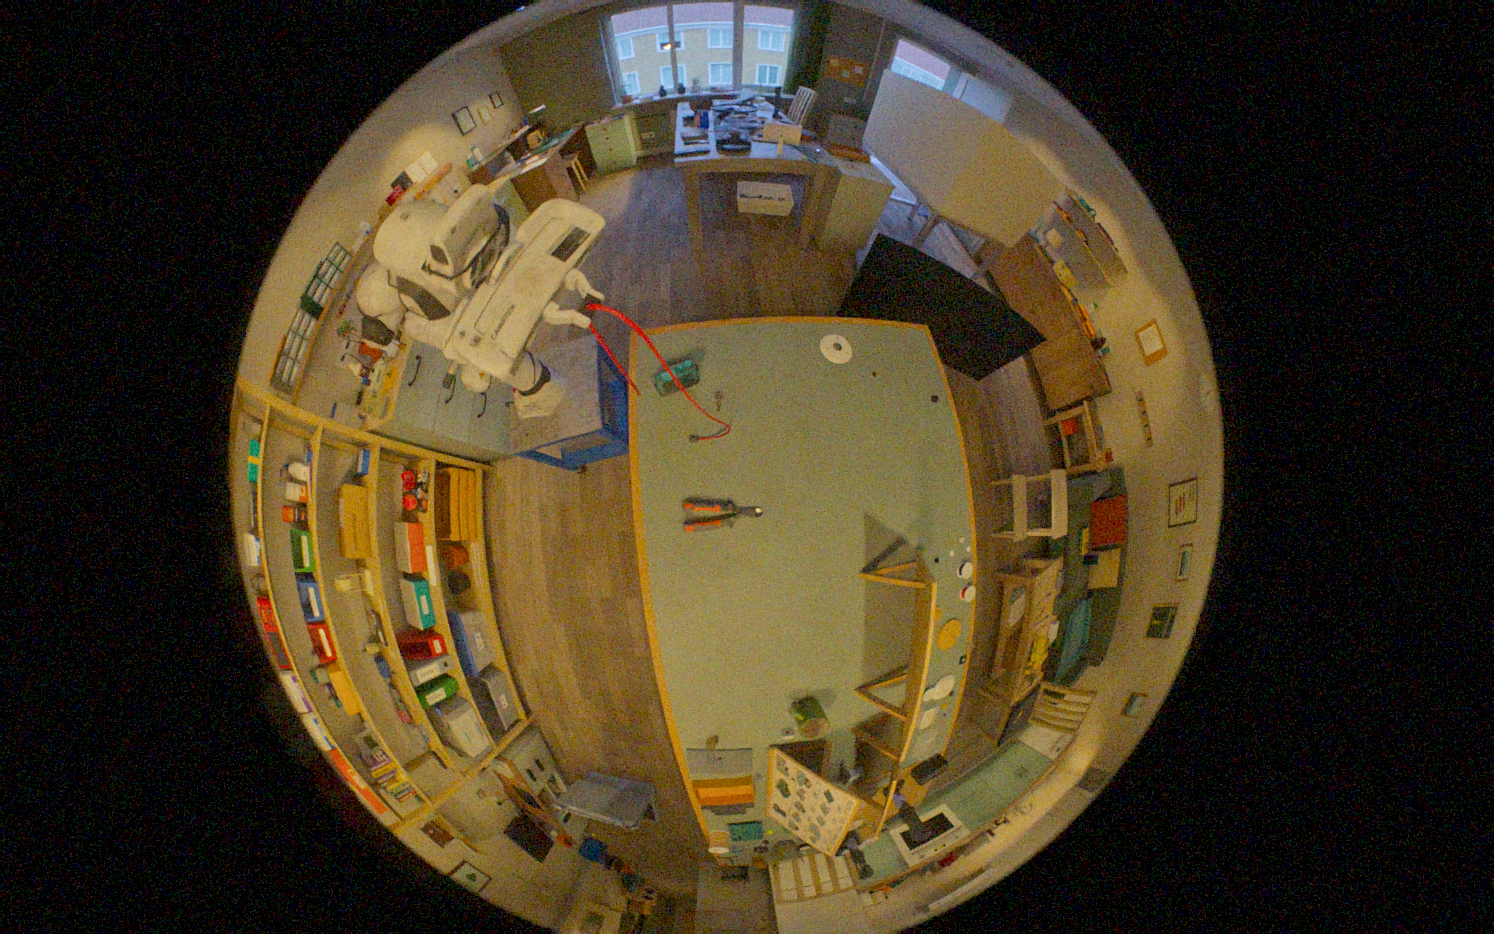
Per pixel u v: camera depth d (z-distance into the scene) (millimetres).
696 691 590
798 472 684
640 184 1887
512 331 191
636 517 665
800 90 1053
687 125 1076
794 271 1653
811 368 730
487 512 1379
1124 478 662
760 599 635
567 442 1124
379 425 555
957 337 1235
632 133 1674
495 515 1378
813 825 327
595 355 902
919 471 686
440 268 124
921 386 728
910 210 1902
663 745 1156
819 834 294
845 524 664
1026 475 1432
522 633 1262
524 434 855
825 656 607
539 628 1273
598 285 1635
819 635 617
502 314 182
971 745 1026
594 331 286
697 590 638
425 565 831
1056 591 883
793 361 733
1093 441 926
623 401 1259
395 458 840
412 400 666
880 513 668
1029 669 759
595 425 860
